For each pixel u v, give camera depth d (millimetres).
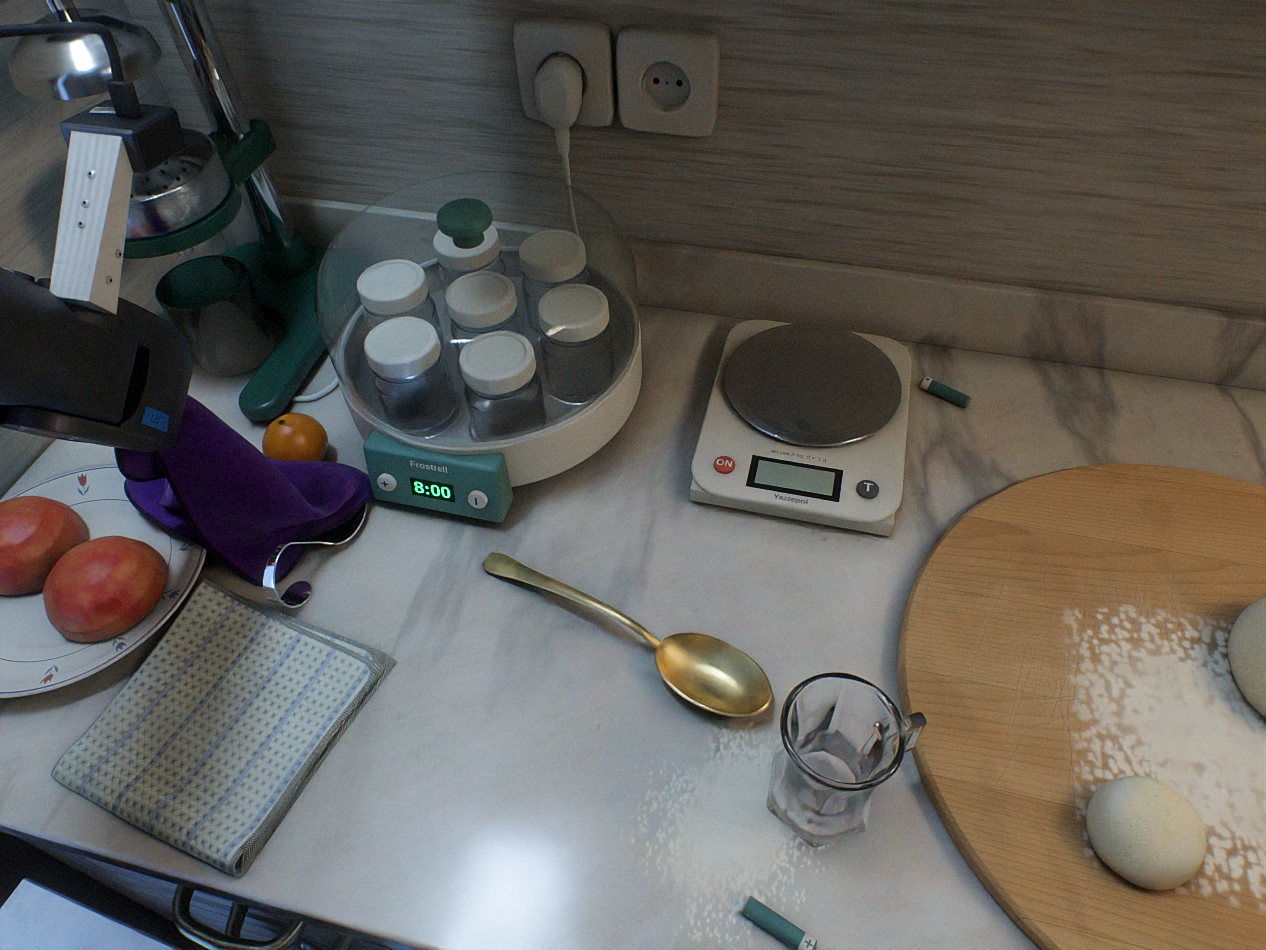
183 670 602
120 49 590
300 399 775
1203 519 644
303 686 592
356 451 738
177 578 642
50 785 558
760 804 535
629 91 687
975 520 650
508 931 494
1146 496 659
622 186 770
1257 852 493
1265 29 560
